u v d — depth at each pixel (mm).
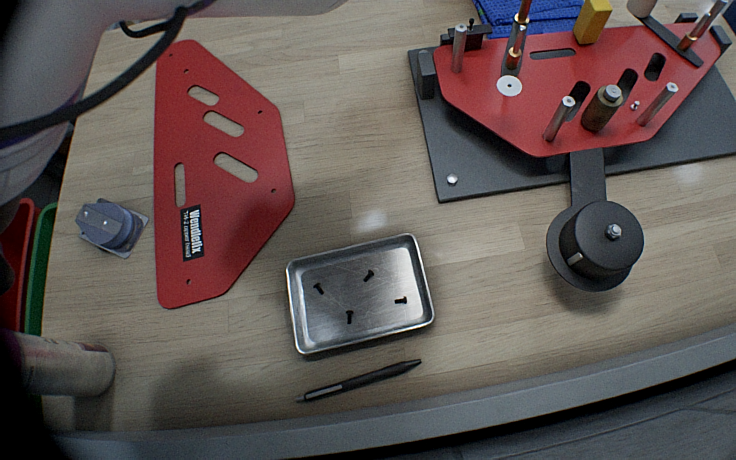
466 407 328
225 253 474
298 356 429
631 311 443
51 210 816
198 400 409
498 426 404
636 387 330
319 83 583
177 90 580
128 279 465
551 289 456
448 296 454
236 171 525
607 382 333
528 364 423
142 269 470
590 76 513
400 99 569
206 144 539
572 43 537
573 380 335
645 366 337
